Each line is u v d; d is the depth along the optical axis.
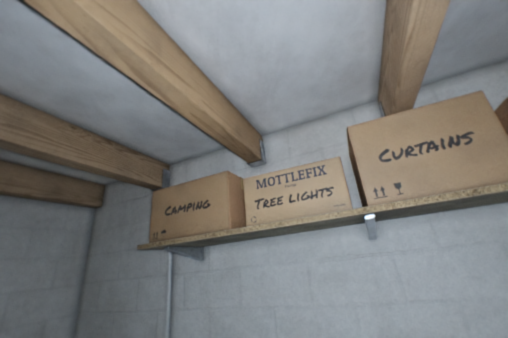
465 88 0.826
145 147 1.104
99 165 0.936
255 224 0.732
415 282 0.722
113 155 1.004
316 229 0.854
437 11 0.445
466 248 0.697
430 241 0.737
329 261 0.837
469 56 0.767
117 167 1.009
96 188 1.444
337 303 0.789
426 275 0.716
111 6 0.432
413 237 0.758
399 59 0.568
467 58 0.775
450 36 0.683
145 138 1.030
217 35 0.602
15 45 0.570
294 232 0.874
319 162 0.718
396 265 0.754
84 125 0.896
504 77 0.788
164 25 0.562
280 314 0.851
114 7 0.438
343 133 0.959
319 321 0.795
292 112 0.961
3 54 0.589
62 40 0.571
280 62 0.707
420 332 0.683
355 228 0.835
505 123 0.599
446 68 0.809
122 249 1.272
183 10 0.534
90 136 0.929
